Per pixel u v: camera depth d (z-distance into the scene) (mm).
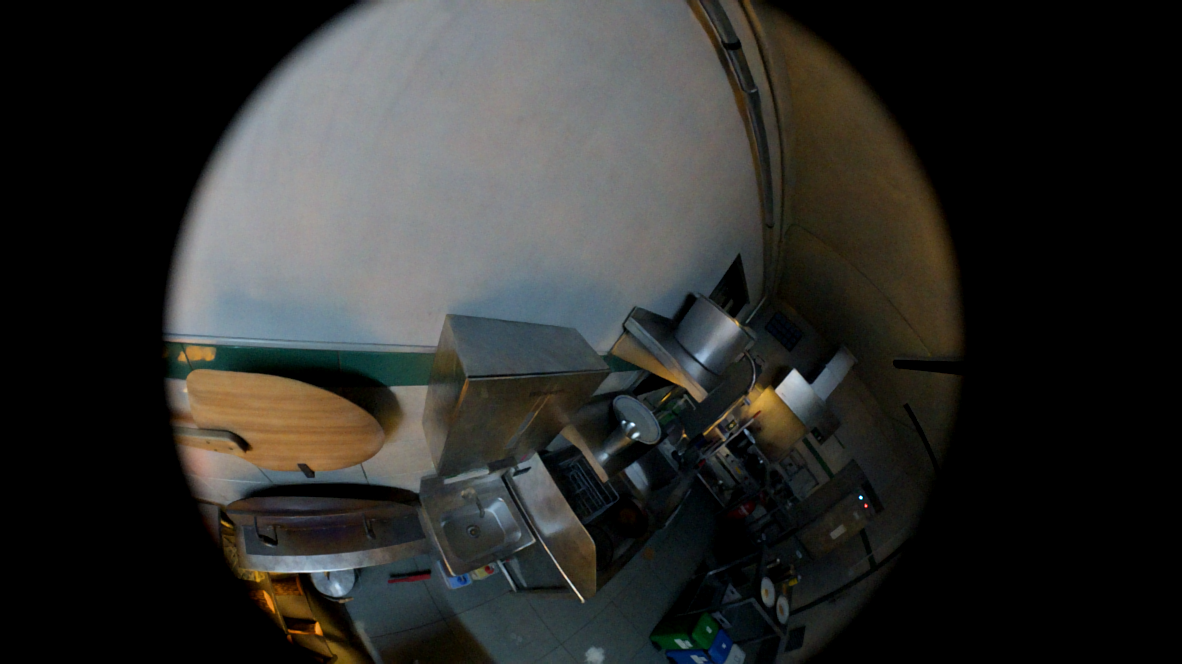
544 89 170
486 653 565
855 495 1038
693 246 549
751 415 2759
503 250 306
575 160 259
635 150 282
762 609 594
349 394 289
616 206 347
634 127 251
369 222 182
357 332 250
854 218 458
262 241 100
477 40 95
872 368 1122
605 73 173
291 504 243
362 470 422
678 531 2014
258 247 99
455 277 293
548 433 489
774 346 2591
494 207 256
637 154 289
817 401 1688
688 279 657
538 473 793
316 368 226
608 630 925
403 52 72
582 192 301
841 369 1568
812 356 2167
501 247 301
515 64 134
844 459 1582
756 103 224
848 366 1498
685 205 424
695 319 624
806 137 369
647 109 233
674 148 305
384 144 137
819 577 886
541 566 859
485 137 188
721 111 268
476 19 73
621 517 1035
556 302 433
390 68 79
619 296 526
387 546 497
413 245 231
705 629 699
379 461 439
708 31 117
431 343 340
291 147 71
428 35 69
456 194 220
